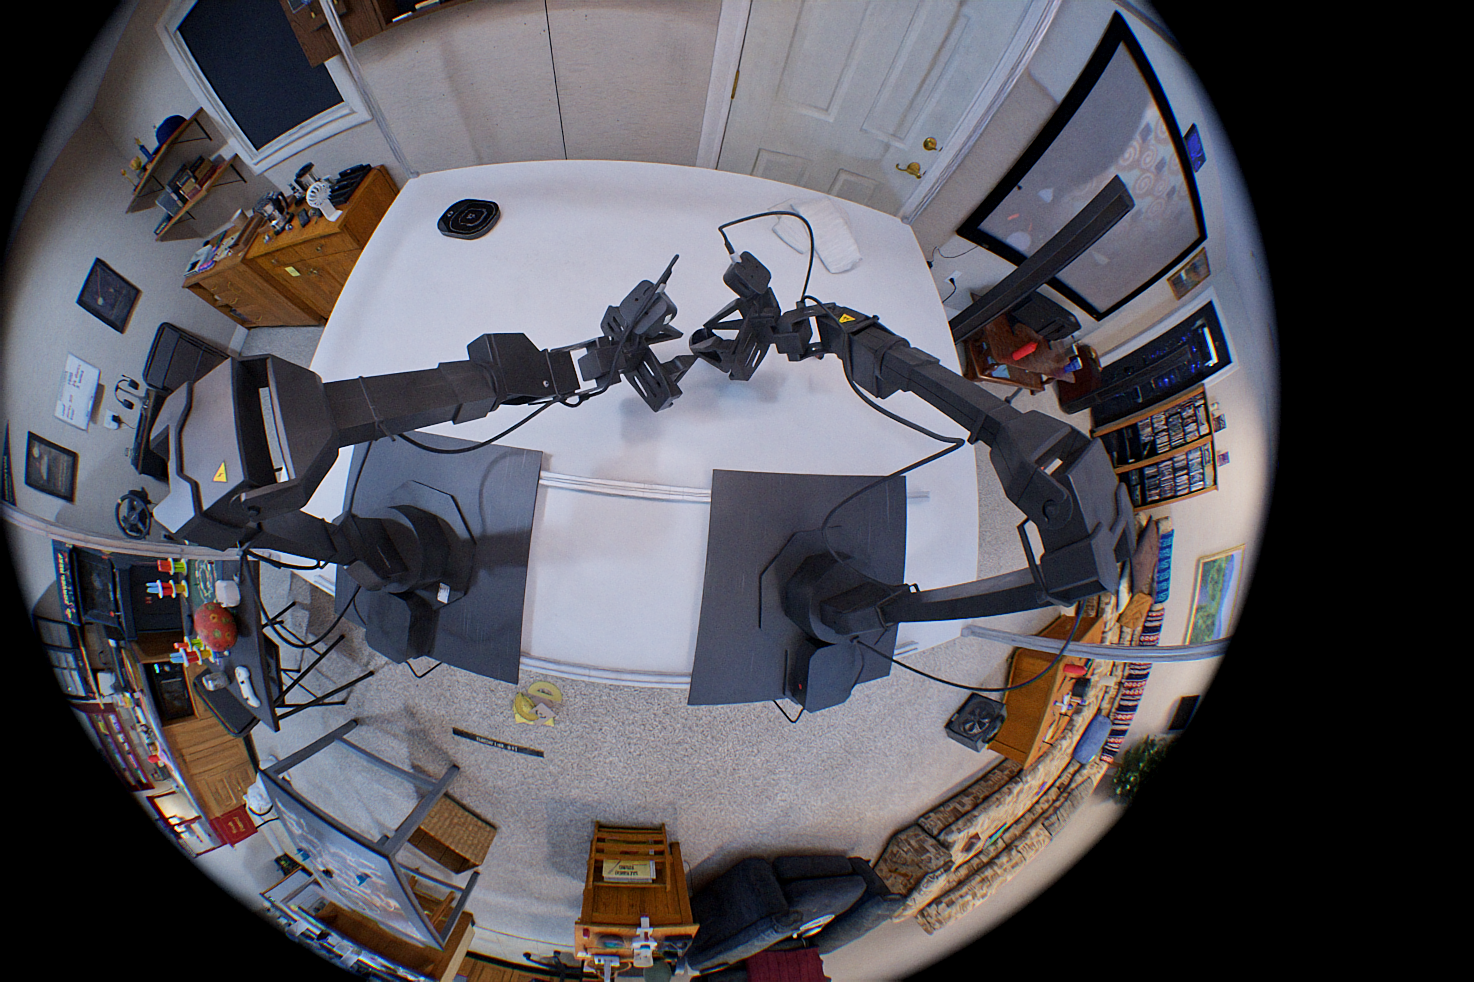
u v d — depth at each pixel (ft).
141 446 1.841
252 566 1.814
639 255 2.140
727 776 2.909
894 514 1.501
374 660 3.386
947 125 2.111
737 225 2.263
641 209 2.297
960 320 2.363
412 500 1.488
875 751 2.772
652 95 2.802
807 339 1.234
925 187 3.023
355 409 0.553
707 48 2.201
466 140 3.279
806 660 1.145
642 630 1.412
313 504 1.537
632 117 3.091
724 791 2.782
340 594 1.293
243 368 0.388
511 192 2.388
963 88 1.586
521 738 3.158
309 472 0.401
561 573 1.505
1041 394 5.071
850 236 2.038
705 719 3.345
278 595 3.491
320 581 1.317
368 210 3.347
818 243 2.112
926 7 1.008
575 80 2.637
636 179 2.427
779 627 1.306
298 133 2.340
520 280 2.070
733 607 1.375
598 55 2.356
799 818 2.340
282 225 2.940
